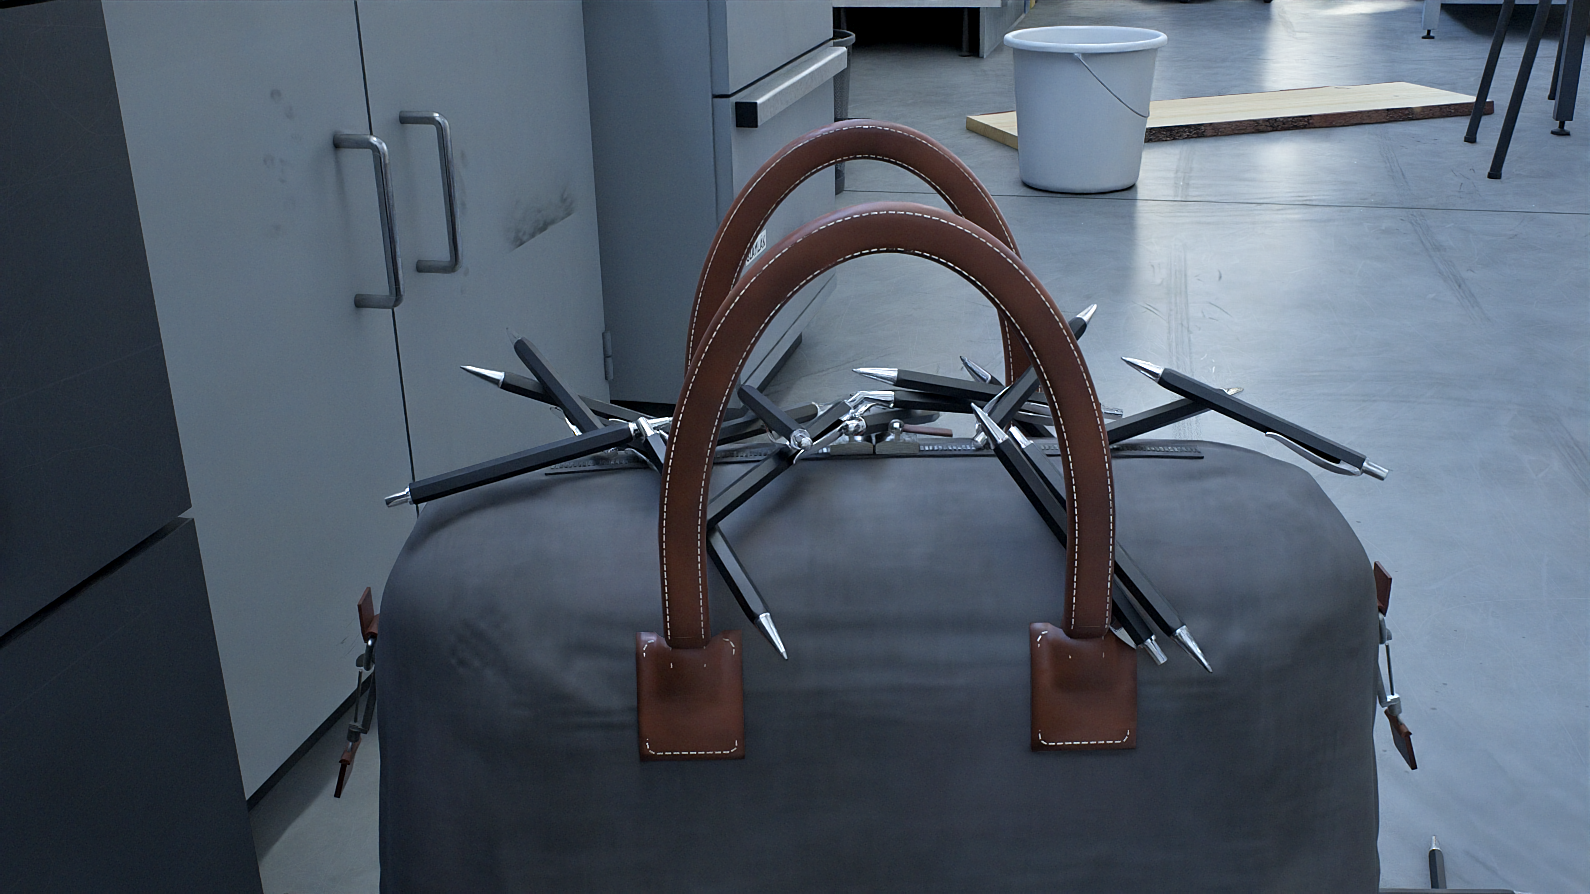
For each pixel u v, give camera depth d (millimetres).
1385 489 1554
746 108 1504
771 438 696
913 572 676
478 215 1253
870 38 5078
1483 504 1514
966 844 688
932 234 589
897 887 694
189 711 518
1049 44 2735
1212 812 685
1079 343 2021
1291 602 675
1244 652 669
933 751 675
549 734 673
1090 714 669
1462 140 3263
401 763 711
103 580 471
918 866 691
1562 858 993
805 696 669
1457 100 3567
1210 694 671
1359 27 5145
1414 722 1149
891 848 689
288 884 1000
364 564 1109
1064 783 680
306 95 994
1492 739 1124
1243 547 681
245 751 976
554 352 1429
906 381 757
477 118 1239
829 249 591
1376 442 1673
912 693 669
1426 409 1764
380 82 1085
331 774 1119
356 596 1101
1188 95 3892
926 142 763
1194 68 4332
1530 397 1793
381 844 752
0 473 425
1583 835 1015
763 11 1584
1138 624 658
